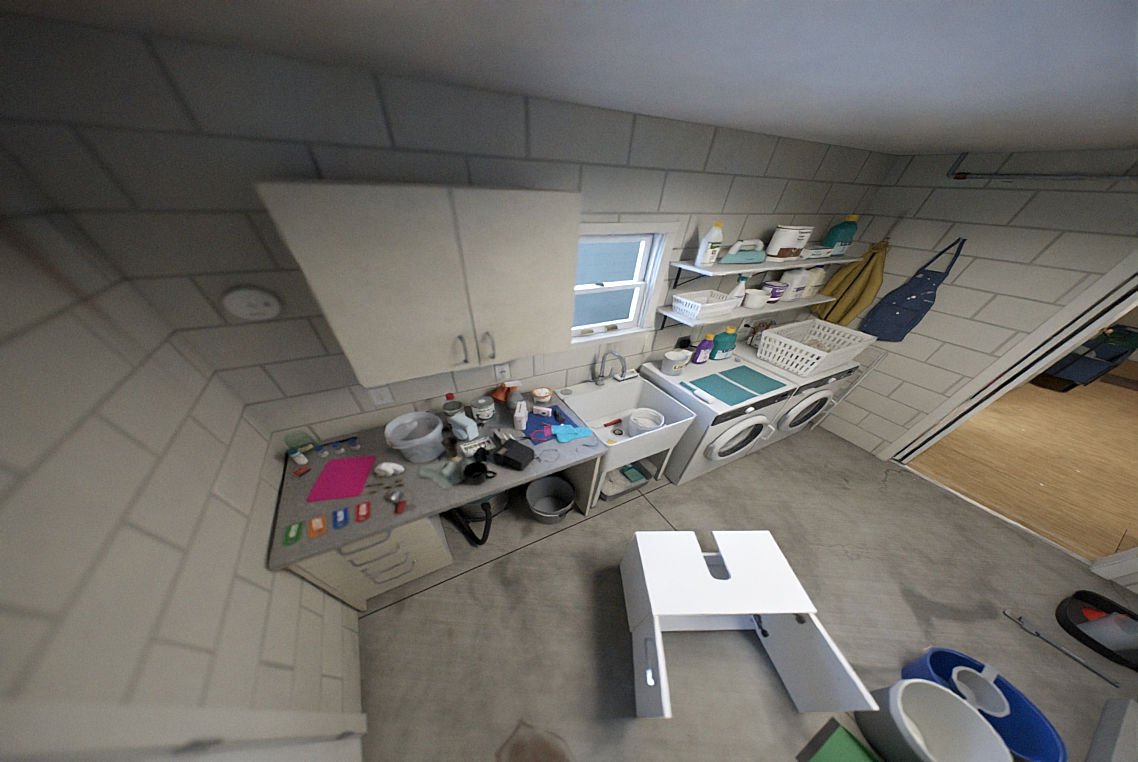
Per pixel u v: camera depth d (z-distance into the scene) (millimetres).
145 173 784
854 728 1273
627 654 1444
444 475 1312
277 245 978
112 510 632
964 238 1881
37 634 471
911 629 1573
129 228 829
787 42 568
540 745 1201
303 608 1131
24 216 673
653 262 1700
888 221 2128
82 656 511
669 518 2046
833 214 2087
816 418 2928
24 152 696
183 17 582
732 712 1298
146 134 749
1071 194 1561
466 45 646
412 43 649
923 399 2259
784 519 2074
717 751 1206
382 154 950
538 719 1259
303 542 1063
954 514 2160
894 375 2354
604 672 1388
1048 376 3958
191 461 873
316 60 776
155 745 550
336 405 1409
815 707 1226
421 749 1181
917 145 1595
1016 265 1757
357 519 1139
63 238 740
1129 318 4385
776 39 559
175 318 983
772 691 1357
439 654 1417
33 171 715
